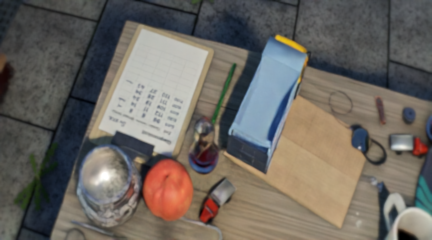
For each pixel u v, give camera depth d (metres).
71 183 0.864
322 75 0.990
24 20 1.956
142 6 2.007
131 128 0.914
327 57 1.930
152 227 0.836
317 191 0.872
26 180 1.647
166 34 1.015
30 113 1.764
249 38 1.954
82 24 1.956
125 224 0.836
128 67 0.974
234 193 0.870
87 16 1.975
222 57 0.999
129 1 2.017
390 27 2.020
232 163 0.896
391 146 0.905
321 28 1.994
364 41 1.976
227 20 1.990
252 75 0.982
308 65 1.908
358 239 0.840
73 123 1.754
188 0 2.029
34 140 1.716
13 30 1.931
